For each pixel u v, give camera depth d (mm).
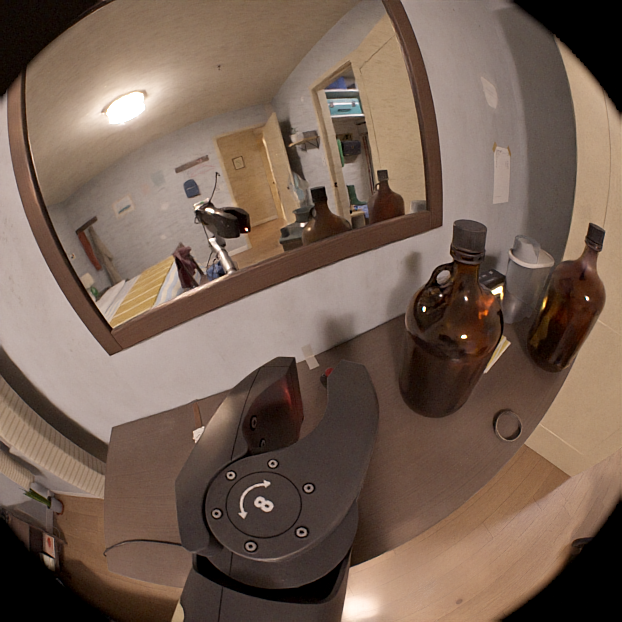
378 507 265
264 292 452
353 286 522
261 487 61
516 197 581
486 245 640
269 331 507
